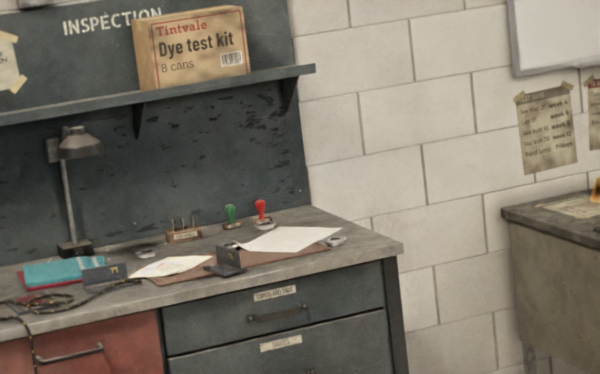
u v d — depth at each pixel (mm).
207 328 4019
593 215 4815
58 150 4161
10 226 4450
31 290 4131
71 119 4472
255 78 4482
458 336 5101
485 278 5107
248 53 4648
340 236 4260
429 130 4947
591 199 5014
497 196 5078
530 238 4948
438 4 4893
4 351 3822
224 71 4468
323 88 4786
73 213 4515
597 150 5199
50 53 4420
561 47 5073
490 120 5026
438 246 5022
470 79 4980
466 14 4936
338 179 4851
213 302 4015
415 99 4912
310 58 4754
